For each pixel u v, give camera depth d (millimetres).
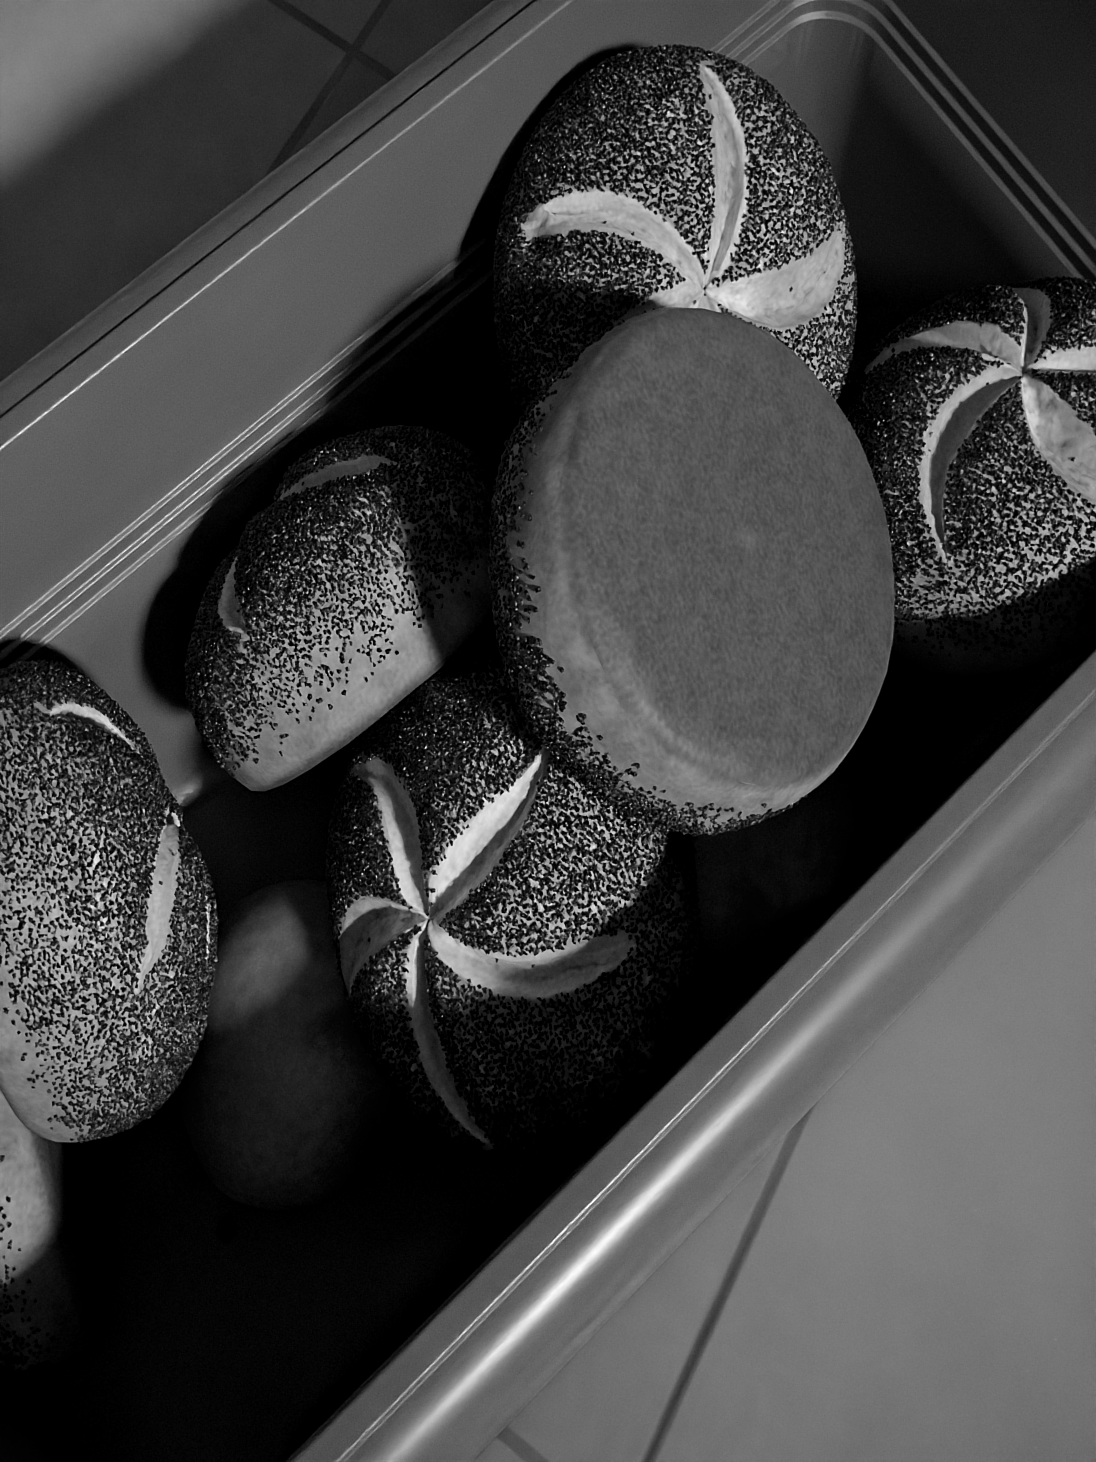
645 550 313
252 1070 390
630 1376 442
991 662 365
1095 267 420
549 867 341
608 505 310
